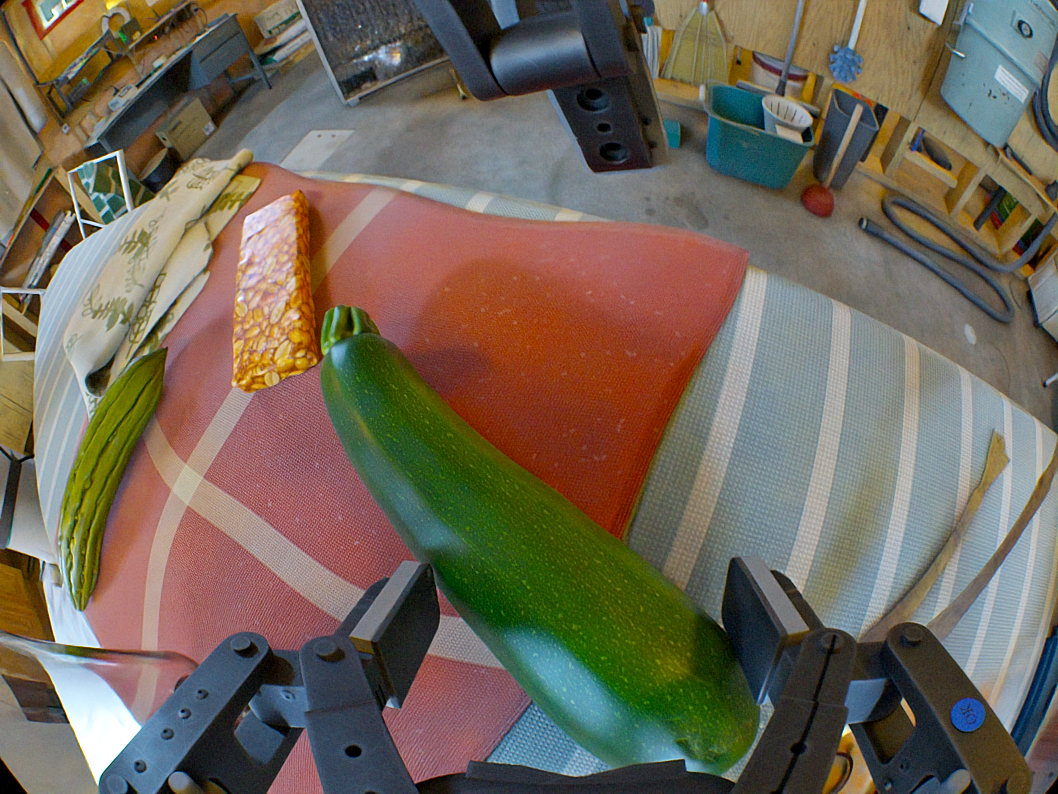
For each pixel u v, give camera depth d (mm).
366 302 189
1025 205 787
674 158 1405
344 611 138
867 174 1335
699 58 1229
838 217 1254
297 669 64
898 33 693
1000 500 116
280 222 200
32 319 1302
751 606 83
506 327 176
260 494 158
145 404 165
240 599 140
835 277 1159
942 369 147
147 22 1160
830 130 1108
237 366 166
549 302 178
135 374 159
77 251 302
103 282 216
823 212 1234
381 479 120
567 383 164
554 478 151
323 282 197
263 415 172
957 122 807
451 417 133
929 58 683
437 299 184
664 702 75
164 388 187
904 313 1086
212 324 199
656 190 1345
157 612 137
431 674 127
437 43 1741
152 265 206
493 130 1557
